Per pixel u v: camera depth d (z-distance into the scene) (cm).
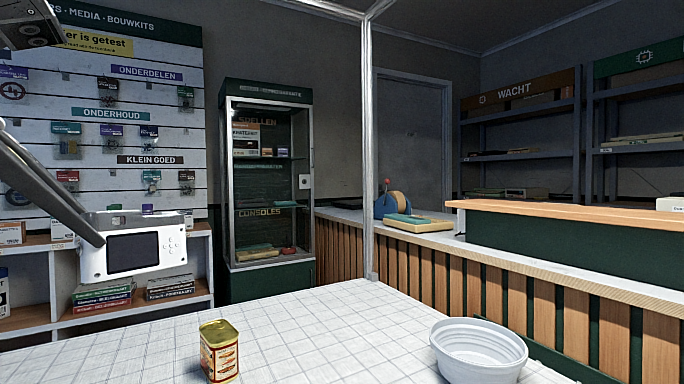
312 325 79.1
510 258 85.7
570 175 253.2
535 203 91.1
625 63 189.9
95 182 170.9
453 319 67.4
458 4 230.5
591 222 73.8
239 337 73.7
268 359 64.7
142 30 178.3
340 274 182.5
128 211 26.3
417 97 292.6
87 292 150.4
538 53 273.0
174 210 190.3
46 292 163.4
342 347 68.8
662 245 63.1
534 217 85.6
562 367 75.0
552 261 81.8
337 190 247.4
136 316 182.7
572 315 73.5
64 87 163.8
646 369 62.1
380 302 92.8
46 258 163.1
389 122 277.6
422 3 228.3
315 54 235.4
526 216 87.6
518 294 85.2
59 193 27.0
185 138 191.4
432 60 292.8
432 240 110.4
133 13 176.2
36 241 143.7
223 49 203.9
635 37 215.5
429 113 300.4
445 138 306.5
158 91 184.0
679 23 196.9
